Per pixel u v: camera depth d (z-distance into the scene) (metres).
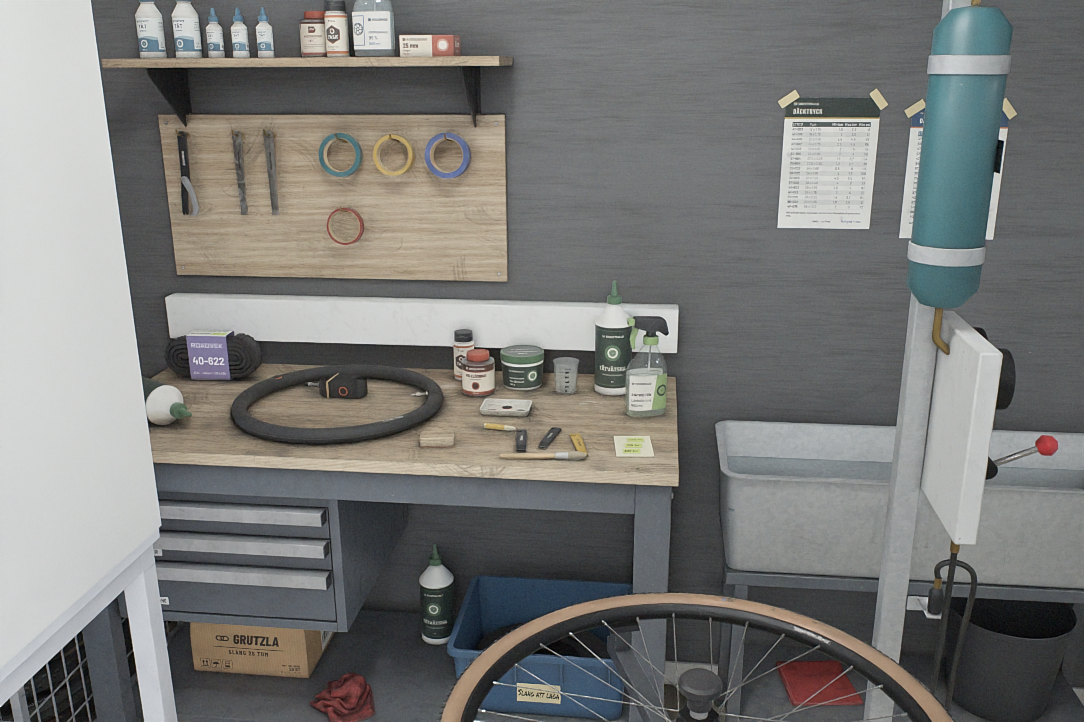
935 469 1.503
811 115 2.205
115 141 2.422
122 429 1.608
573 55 2.230
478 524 2.621
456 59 2.069
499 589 2.488
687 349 2.406
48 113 1.389
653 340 2.097
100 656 2.148
